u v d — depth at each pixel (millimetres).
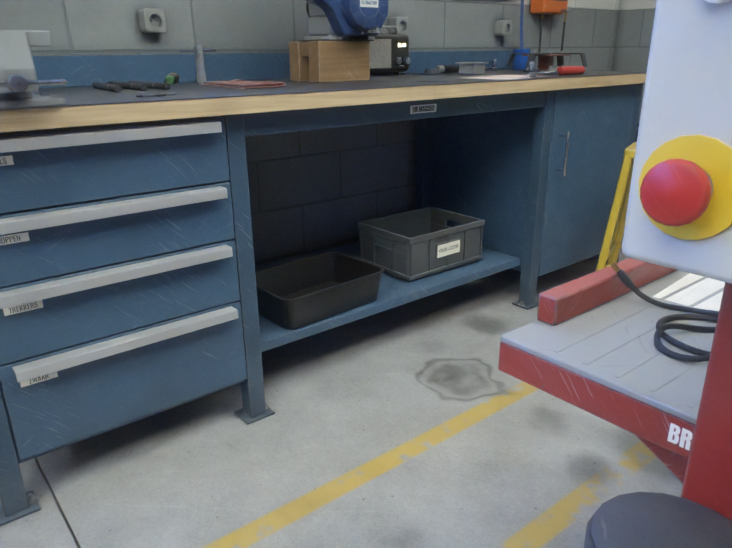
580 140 2437
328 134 2528
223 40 2146
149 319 1488
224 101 1417
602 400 692
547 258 2512
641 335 787
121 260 1407
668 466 738
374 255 2358
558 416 1774
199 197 1450
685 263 389
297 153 2458
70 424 1434
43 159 1251
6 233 1214
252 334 1694
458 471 1547
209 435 1703
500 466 1564
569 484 1497
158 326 1507
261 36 2231
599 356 734
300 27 2319
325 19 1987
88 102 1273
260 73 2243
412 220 2557
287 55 2292
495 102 2075
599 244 2746
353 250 2610
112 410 1490
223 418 1781
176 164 1428
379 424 1745
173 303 1517
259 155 2354
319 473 1545
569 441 1661
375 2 1943
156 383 1546
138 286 1449
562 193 2456
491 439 1673
